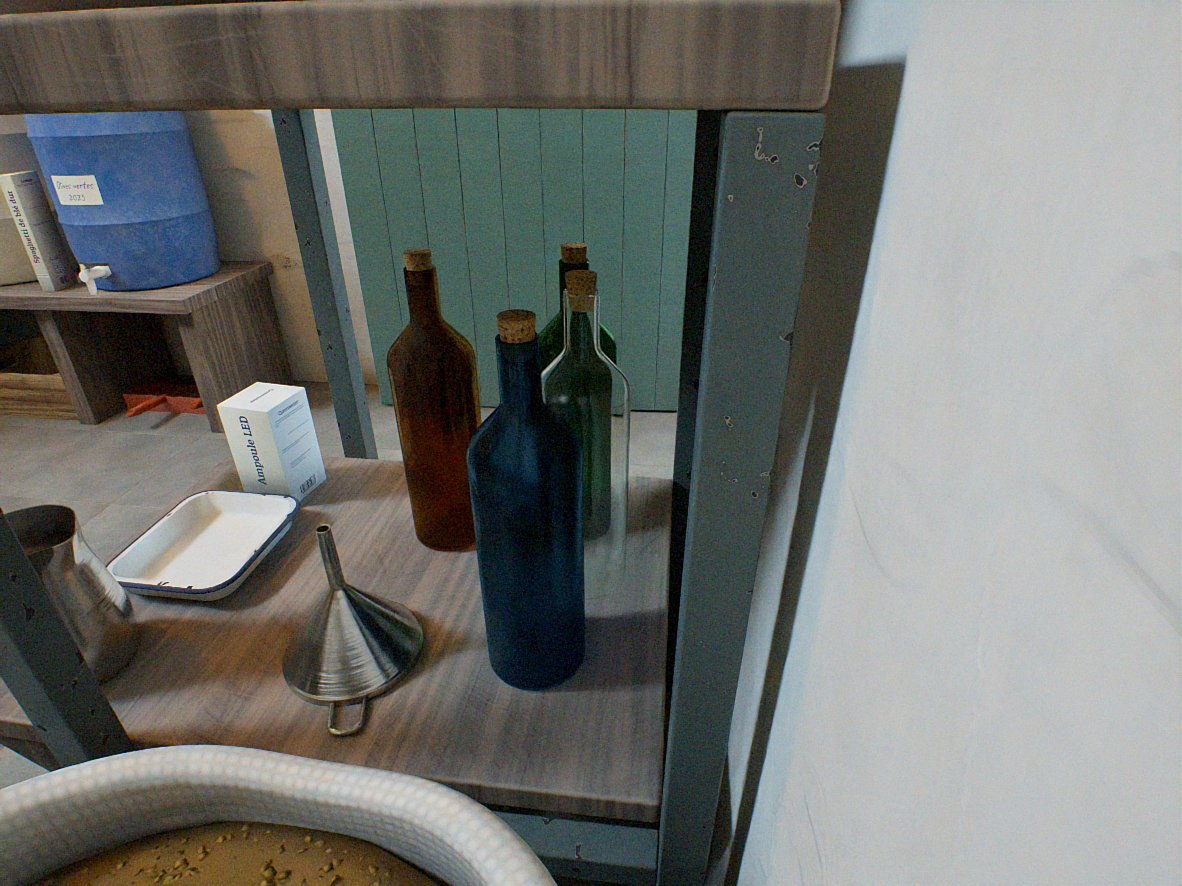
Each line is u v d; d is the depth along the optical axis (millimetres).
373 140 1425
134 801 287
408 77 194
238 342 1632
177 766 286
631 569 613
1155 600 79
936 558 145
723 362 228
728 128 192
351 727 454
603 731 458
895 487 174
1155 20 84
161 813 294
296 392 681
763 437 240
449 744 448
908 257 174
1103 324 93
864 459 203
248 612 559
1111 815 84
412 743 449
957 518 136
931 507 150
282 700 479
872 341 201
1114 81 92
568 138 1407
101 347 1655
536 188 1461
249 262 1720
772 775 315
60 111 212
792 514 308
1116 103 91
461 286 1582
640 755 442
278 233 1697
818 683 241
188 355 1519
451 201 1483
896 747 161
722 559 271
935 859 135
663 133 1393
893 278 185
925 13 169
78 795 277
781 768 295
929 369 156
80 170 1326
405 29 188
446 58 190
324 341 722
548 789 420
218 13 191
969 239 138
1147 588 81
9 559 354
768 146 192
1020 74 119
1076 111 101
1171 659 76
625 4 179
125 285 1459
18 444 1567
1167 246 81
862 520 201
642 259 1530
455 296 1595
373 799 278
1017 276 117
